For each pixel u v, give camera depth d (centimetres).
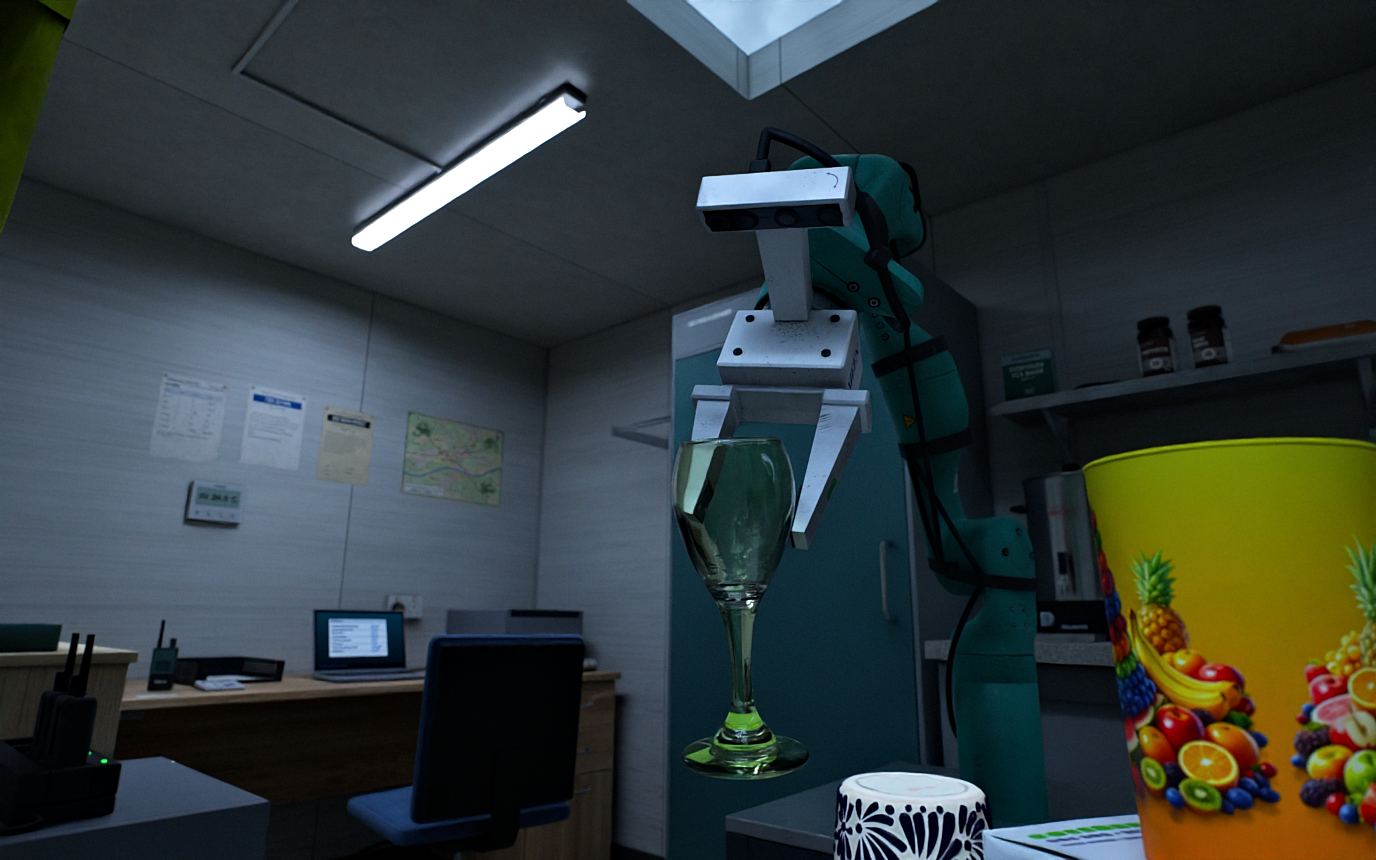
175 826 92.2
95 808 91.9
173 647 213.4
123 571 244.8
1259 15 172.0
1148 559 23.4
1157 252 211.6
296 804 272.6
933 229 259.2
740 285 313.1
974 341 237.9
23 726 119.3
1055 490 184.0
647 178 240.0
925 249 259.9
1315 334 167.6
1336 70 188.9
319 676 249.1
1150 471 23.4
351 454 307.1
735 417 49.9
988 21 174.8
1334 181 187.9
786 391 48.5
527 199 252.6
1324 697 20.5
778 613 206.7
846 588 194.6
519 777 188.9
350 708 275.5
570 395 373.9
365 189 247.0
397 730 287.2
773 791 197.8
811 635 198.8
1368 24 174.2
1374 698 20.7
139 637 245.4
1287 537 21.2
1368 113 185.9
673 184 243.2
